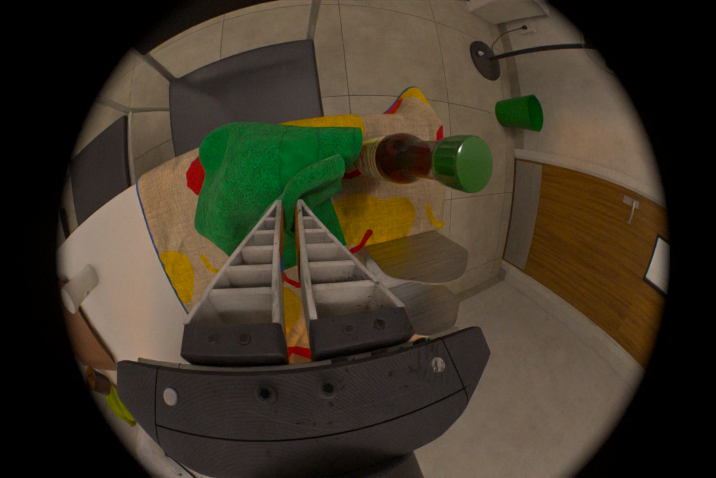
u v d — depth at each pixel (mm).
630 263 458
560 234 1016
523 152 1142
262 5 418
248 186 147
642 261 359
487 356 67
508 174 1292
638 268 392
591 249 770
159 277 207
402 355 62
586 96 451
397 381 55
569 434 362
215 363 54
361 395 50
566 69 472
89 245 122
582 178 737
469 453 551
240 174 143
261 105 380
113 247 154
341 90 777
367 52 714
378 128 232
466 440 618
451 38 745
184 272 220
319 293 83
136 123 443
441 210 311
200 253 221
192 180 184
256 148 142
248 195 150
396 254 263
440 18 662
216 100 330
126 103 345
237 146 144
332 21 583
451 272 213
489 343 1113
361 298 95
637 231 388
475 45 773
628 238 465
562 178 894
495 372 916
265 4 420
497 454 491
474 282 1631
